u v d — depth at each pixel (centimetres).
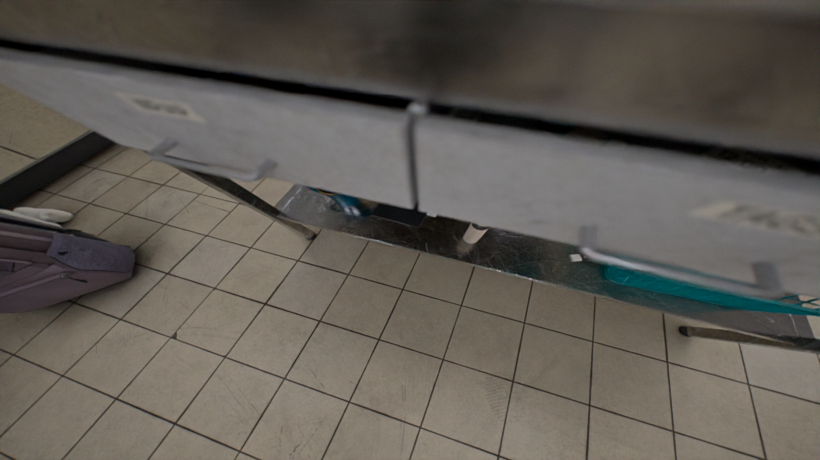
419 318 70.5
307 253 82.0
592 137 24.9
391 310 71.8
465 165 15.1
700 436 56.0
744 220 13.0
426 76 12.0
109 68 16.9
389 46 11.1
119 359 65.8
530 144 12.2
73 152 104.0
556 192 15.2
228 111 16.4
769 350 65.0
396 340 67.5
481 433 56.7
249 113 15.9
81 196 96.5
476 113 30.2
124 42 15.5
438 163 15.6
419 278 76.8
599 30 8.5
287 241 84.5
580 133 25.4
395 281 76.4
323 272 78.3
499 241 58.2
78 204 94.3
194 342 67.8
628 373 62.7
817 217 11.4
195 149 25.1
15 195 94.8
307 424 58.0
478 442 55.9
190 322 70.7
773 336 46.6
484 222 23.2
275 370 64.0
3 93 80.9
